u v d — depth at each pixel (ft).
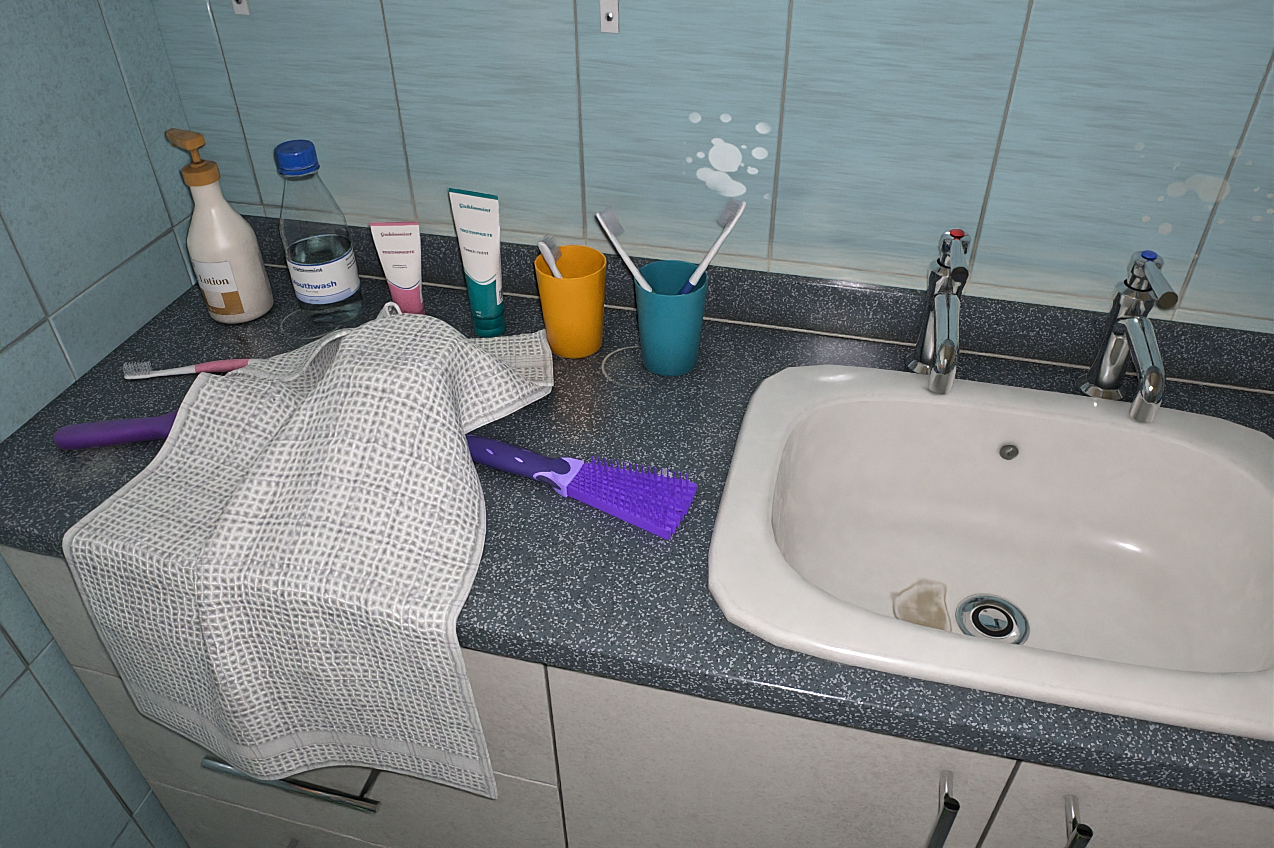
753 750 2.439
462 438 2.554
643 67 2.879
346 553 2.351
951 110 2.726
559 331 3.072
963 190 2.864
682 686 2.180
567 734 2.621
